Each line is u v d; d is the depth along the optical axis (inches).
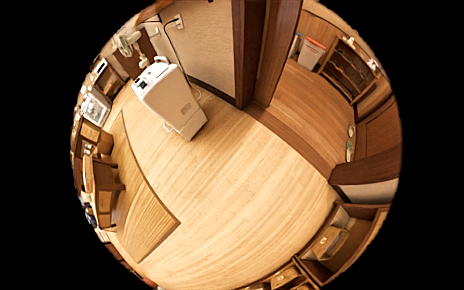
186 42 14.48
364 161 10.91
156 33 11.74
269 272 13.98
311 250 13.36
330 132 26.64
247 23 6.74
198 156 25.32
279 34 8.69
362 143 20.12
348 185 14.86
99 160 13.31
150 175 23.84
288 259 15.57
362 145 19.85
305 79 33.61
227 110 28.70
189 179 23.77
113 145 26.47
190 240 18.81
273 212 21.24
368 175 8.01
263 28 9.13
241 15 5.29
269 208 21.59
